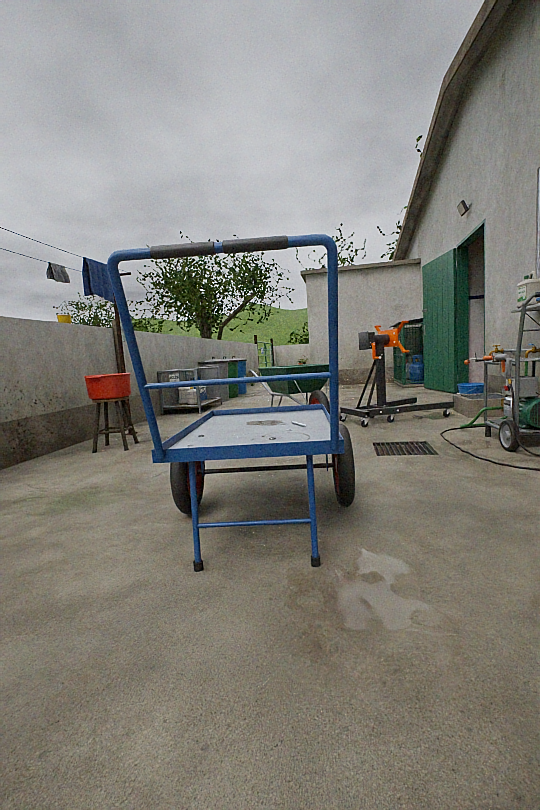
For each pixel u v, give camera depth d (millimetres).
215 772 648
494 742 667
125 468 2638
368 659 865
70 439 3543
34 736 734
